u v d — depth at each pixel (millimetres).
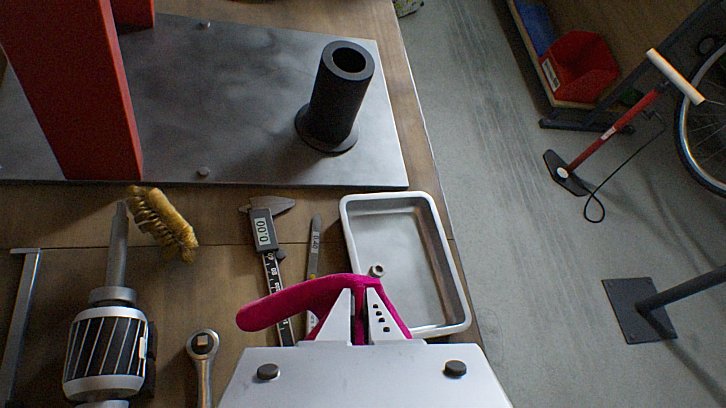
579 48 2244
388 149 689
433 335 547
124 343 402
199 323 507
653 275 1981
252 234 561
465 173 1960
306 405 113
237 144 619
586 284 1853
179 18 698
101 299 421
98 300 422
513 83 2355
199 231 558
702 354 1847
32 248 487
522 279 1776
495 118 2185
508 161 2069
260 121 648
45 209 519
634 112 1763
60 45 375
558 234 1941
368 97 730
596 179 2177
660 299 1748
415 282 602
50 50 378
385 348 141
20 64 385
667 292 1723
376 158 674
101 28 367
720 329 1939
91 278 498
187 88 640
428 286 605
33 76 397
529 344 1647
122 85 435
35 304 471
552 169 2107
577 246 1938
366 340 206
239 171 599
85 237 517
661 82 1653
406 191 676
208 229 562
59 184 535
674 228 2165
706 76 2956
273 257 561
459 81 2242
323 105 598
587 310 1792
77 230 518
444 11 2490
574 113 2377
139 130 587
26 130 545
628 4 2049
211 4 749
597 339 1740
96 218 531
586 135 2317
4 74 573
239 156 610
